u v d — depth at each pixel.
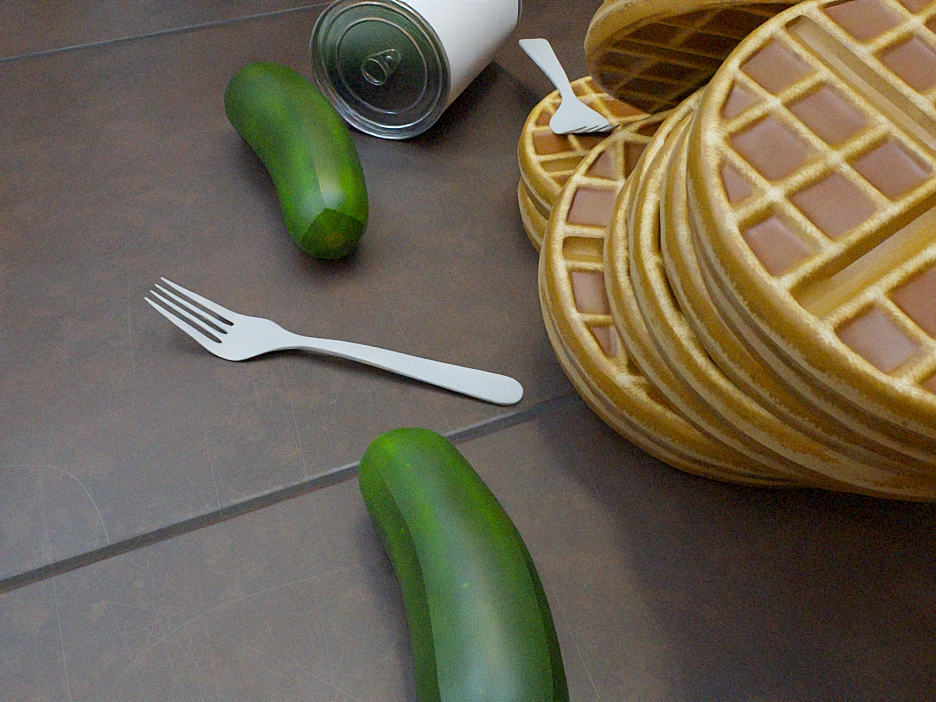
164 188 0.628
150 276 0.570
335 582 0.434
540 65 0.669
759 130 0.376
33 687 0.397
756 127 0.377
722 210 0.356
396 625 0.421
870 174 0.371
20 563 0.436
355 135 0.676
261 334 0.535
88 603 0.423
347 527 0.454
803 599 0.435
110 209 0.611
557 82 0.644
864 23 0.406
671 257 0.401
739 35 0.487
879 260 0.356
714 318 0.384
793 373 0.359
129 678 0.401
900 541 0.458
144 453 0.480
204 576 0.434
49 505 0.458
